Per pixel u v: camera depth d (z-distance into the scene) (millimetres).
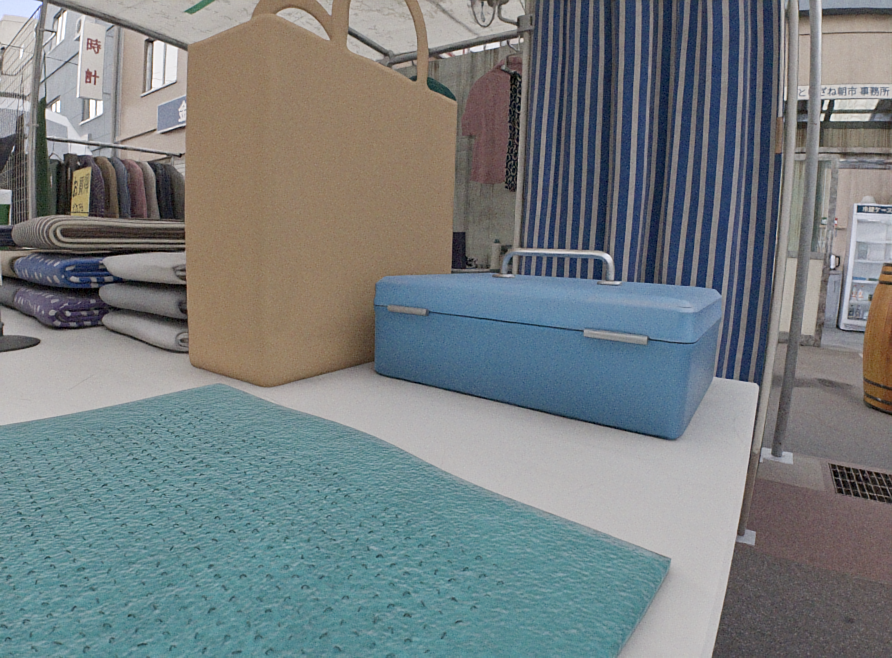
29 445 234
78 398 328
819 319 4897
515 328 350
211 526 182
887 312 2651
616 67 1491
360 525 190
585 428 321
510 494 229
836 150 4625
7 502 179
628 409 313
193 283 418
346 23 404
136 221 635
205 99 387
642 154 1491
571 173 1640
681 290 374
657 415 303
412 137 499
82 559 153
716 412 362
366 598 149
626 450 286
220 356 408
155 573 151
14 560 144
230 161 376
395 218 490
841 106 4609
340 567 164
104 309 611
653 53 1463
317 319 417
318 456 251
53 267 558
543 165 1664
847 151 4569
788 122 1269
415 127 501
